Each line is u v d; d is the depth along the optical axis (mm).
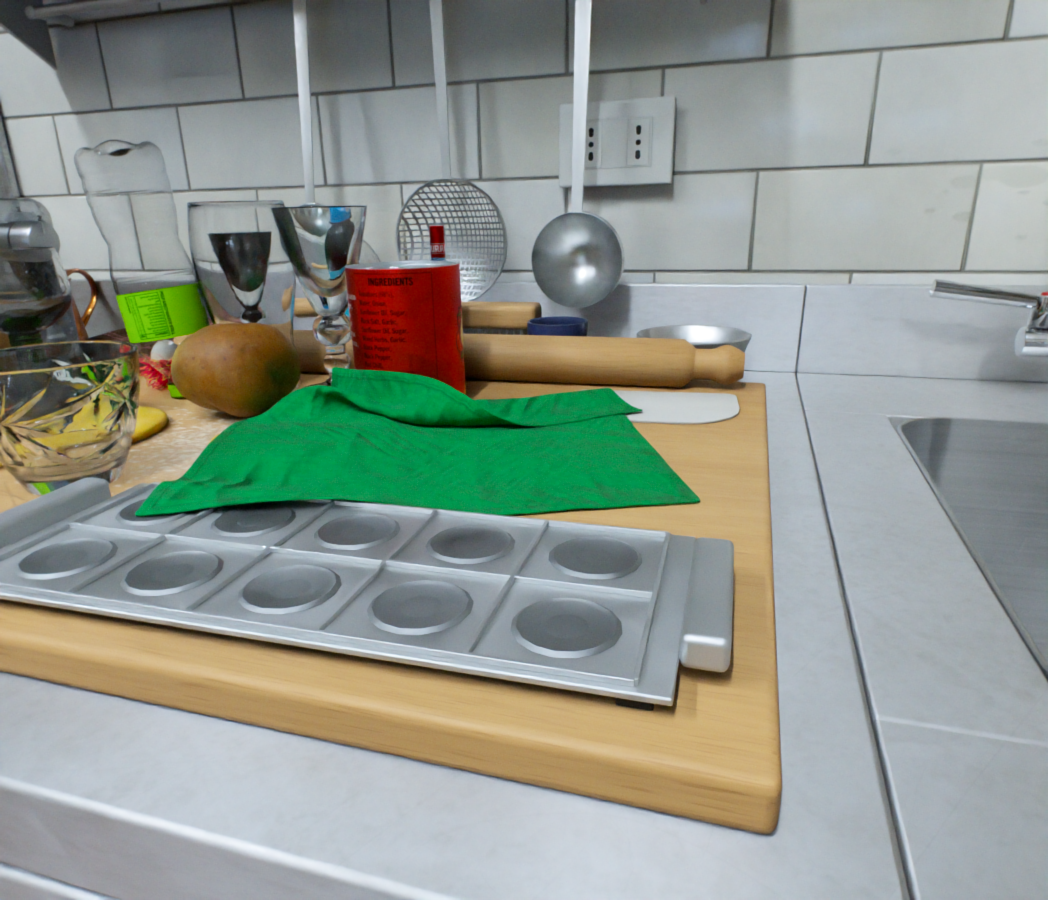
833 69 691
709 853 201
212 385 526
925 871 194
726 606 250
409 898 192
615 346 621
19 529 340
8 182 1002
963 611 316
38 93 957
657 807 212
